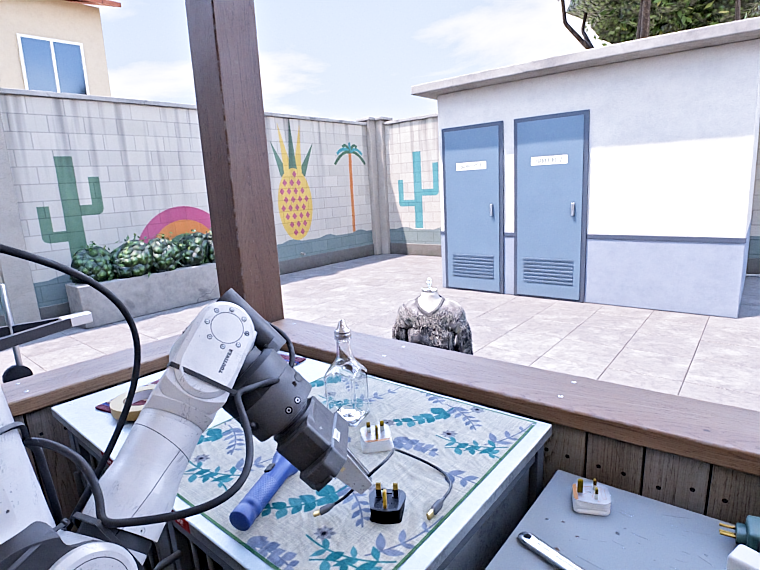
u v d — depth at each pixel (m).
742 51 4.019
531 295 5.725
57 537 0.333
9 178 5.075
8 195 5.083
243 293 1.379
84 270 5.319
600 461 0.804
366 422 0.762
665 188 4.624
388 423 0.830
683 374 3.279
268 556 0.533
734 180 4.251
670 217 4.647
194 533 0.594
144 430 0.444
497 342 4.178
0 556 0.304
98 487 0.373
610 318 4.701
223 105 1.268
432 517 0.585
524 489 0.795
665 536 0.630
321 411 0.580
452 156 6.019
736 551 0.542
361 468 0.586
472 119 5.786
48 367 4.108
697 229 4.519
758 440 0.670
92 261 5.392
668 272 4.751
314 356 1.213
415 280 7.167
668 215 4.655
